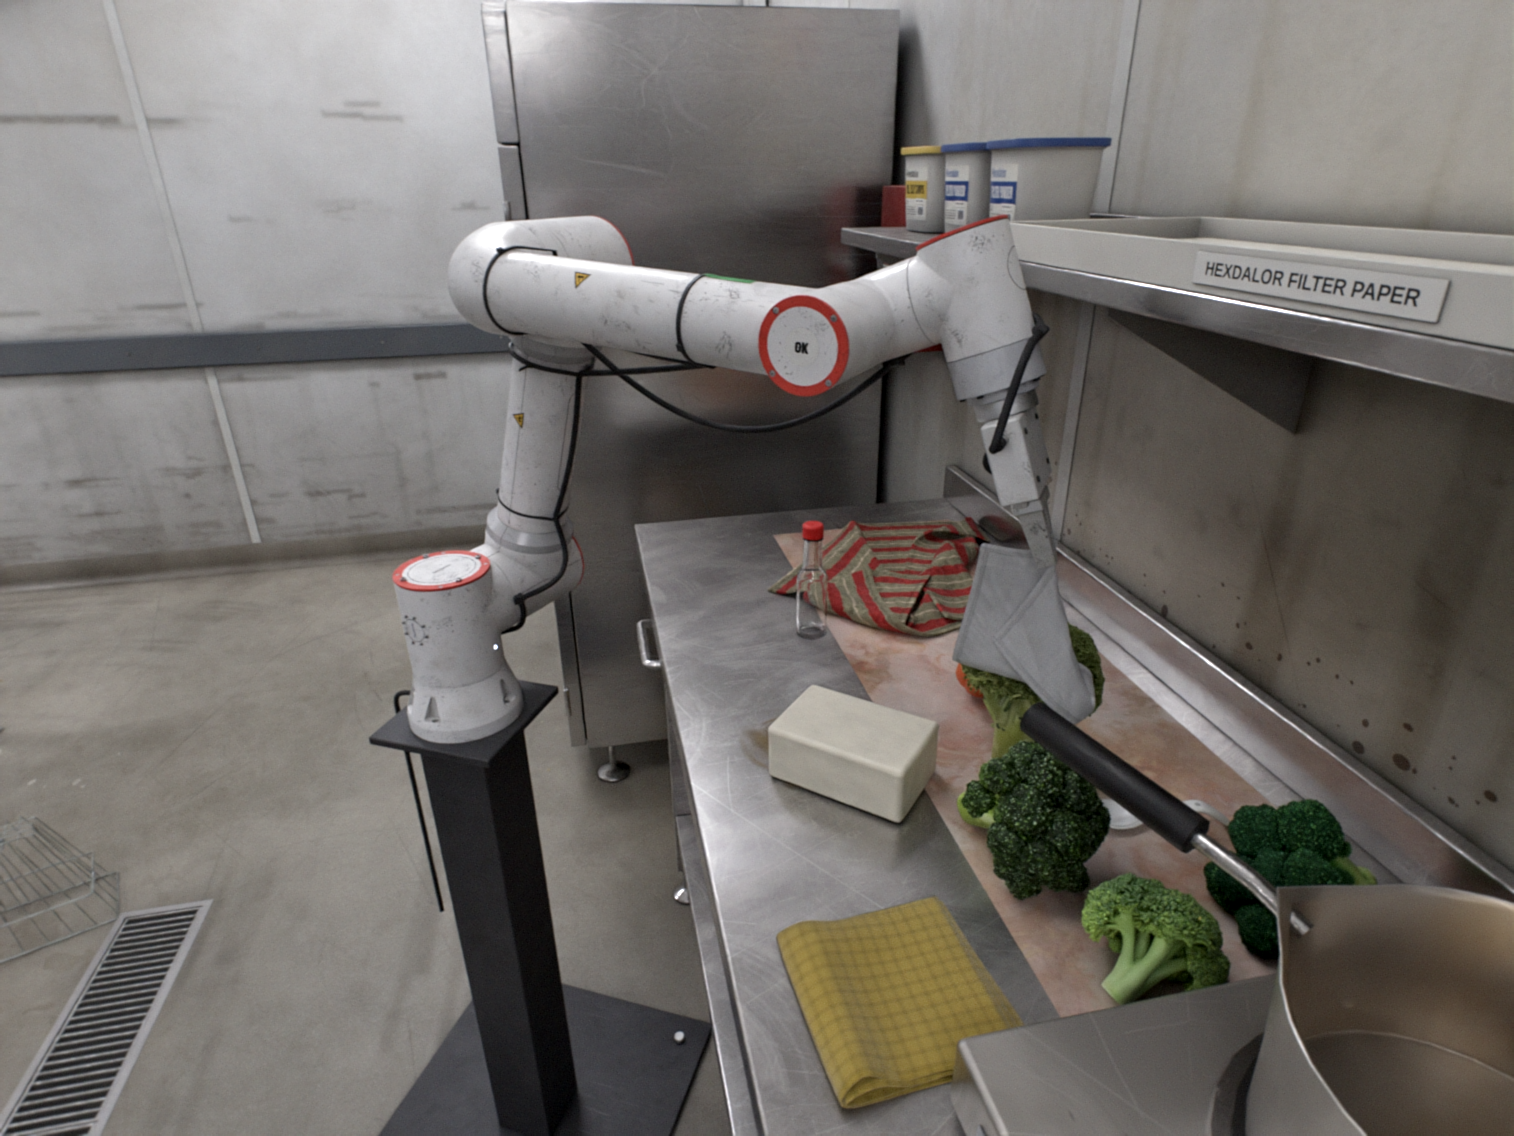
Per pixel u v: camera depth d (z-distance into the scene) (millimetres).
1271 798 903
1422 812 779
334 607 3314
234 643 3065
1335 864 733
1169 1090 541
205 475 3461
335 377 3412
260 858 2091
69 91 2882
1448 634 752
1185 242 643
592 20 1606
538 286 798
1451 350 455
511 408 1054
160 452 3392
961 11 1520
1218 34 944
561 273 791
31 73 2843
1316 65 827
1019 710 911
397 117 3102
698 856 1735
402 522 3701
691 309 729
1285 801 898
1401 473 781
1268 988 608
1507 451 689
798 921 761
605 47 1628
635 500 2006
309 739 2534
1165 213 1055
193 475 3451
